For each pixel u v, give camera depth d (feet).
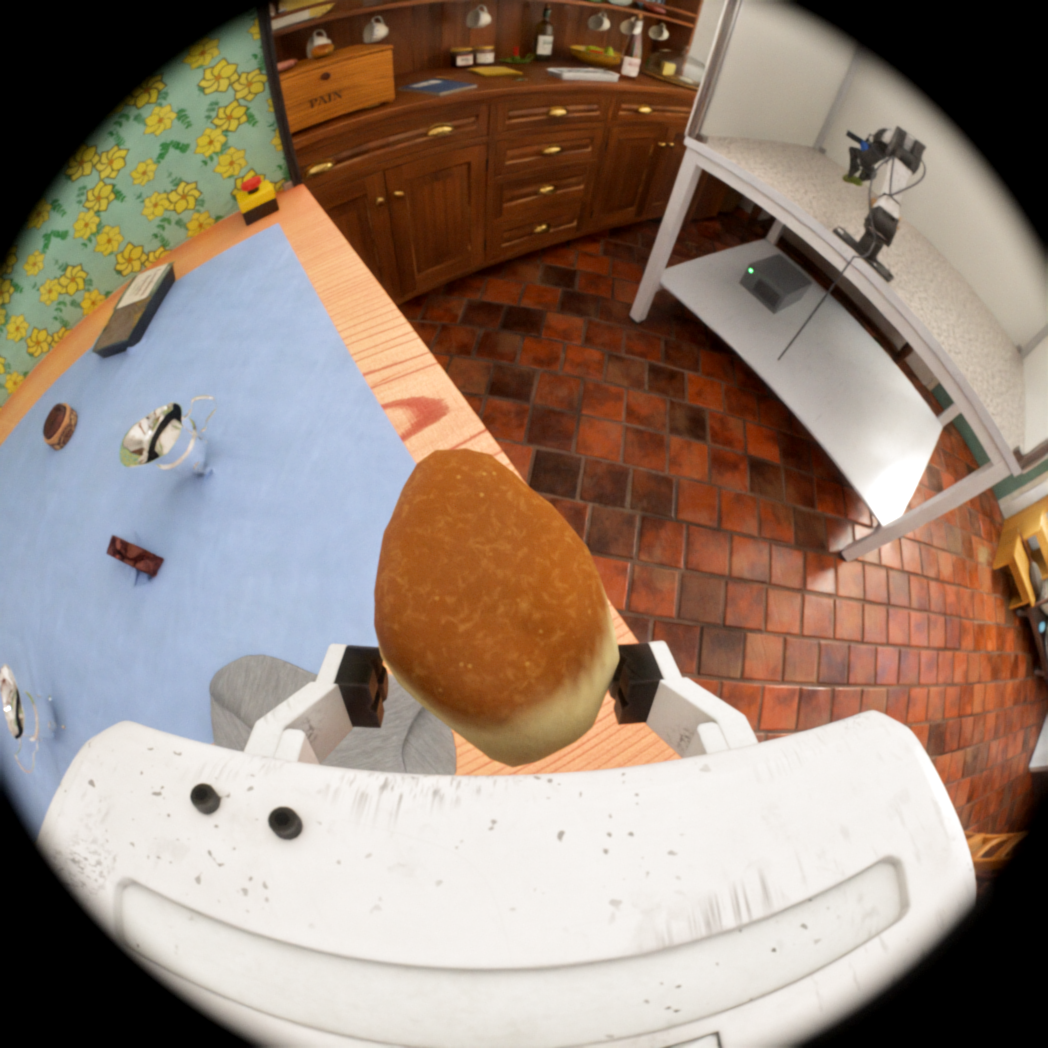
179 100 0.948
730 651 4.199
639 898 0.166
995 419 2.107
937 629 4.438
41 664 0.971
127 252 1.557
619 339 5.466
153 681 1.067
